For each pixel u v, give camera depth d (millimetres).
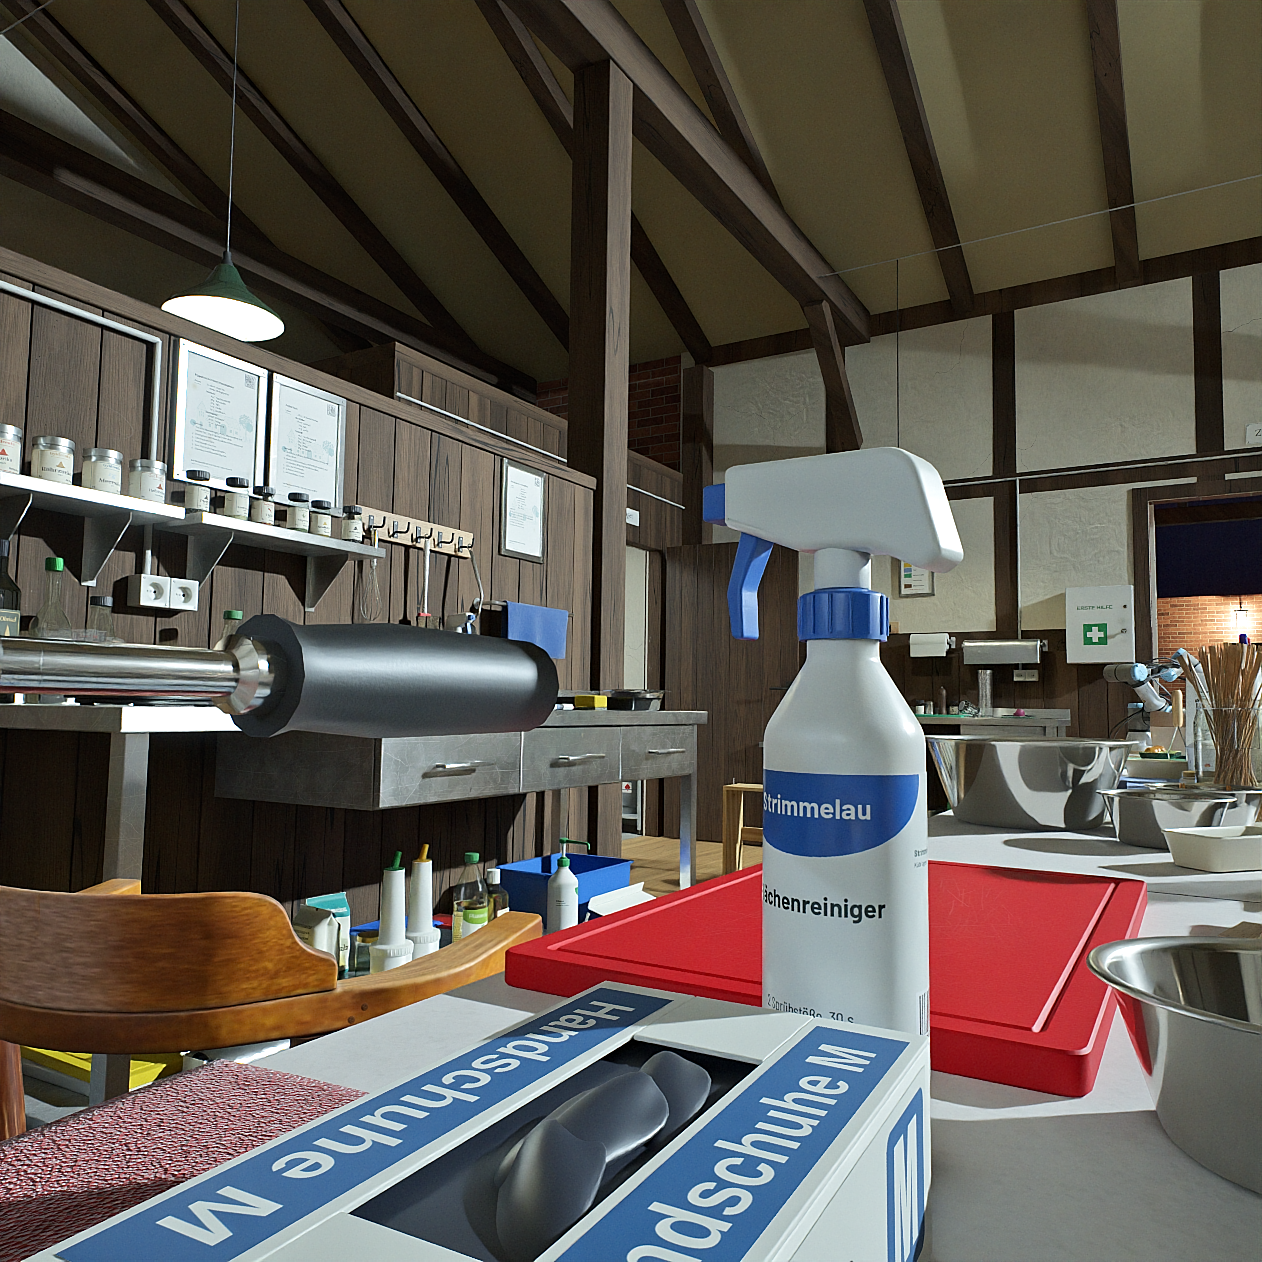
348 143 6507
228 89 6181
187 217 5499
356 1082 433
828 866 349
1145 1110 417
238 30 5930
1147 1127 400
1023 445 6264
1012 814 1401
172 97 6492
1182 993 438
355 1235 190
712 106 5549
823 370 6391
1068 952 607
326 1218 196
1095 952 417
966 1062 449
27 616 1952
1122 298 6032
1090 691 5961
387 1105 250
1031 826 1396
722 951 594
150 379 2195
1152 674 4260
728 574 6717
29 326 1972
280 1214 197
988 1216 327
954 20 4975
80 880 2030
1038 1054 434
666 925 663
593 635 3731
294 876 2497
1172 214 5678
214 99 6430
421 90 6019
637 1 5236
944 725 6390
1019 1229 319
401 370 4762
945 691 6294
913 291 6585
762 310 7037
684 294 7062
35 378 1979
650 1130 242
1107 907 752
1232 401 5691
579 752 2548
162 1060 1686
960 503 6440
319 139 6531
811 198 6100
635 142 6015
